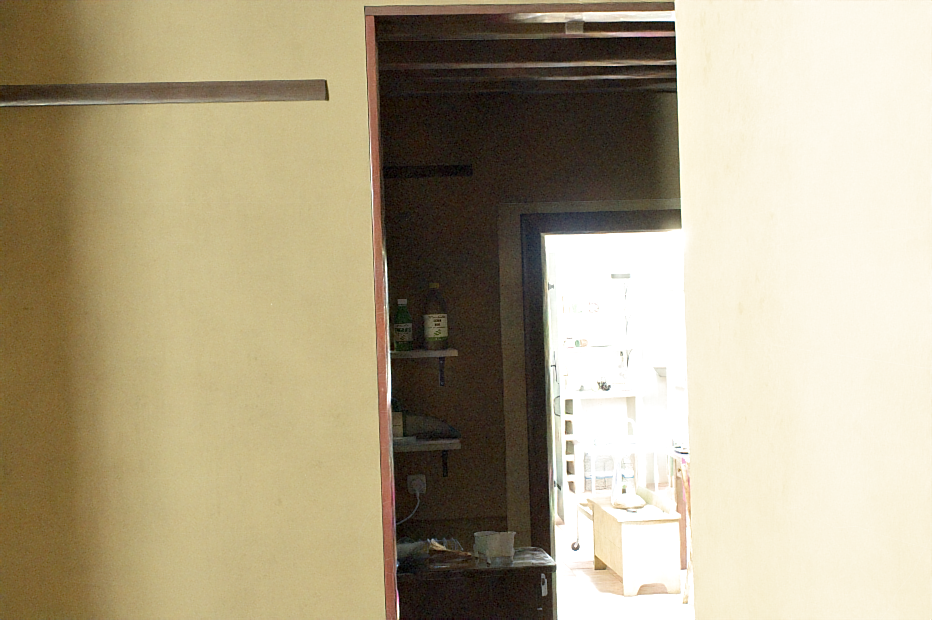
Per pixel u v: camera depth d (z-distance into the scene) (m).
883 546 0.821
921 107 0.752
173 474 3.278
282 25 3.292
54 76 3.239
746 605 1.075
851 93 0.843
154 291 3.268
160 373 3.272
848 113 0.849
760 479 1.032
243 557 3.296
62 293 3.247
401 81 5.220
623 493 9.290
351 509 3.321
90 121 3.249
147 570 3.274
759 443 1.031
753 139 1.021
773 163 0.981
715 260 1.121
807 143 0.917
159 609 3.278
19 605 3.245
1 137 3.229
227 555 3.293
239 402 3.291
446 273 5.801
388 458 3.329
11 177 3.232
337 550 3.319
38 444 3.245
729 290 1.088
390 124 5.770
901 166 0.779
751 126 1.024
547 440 5.851
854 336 0.852
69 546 3.255
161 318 3.271
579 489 13.397
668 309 12.102
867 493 0.841
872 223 0.820
